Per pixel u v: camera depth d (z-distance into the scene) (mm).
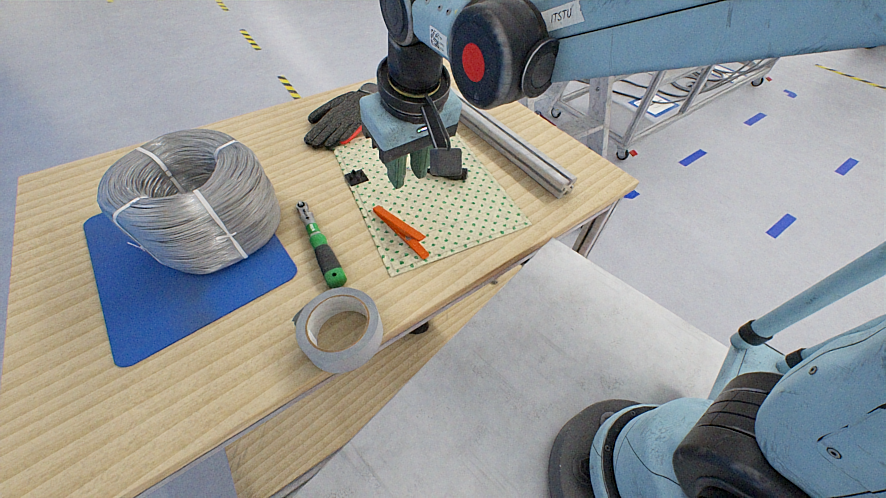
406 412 401
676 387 427
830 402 136
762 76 2674
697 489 198
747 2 125
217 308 518
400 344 1071
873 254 251
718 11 132
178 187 567
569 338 463
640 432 258
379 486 356
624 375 434
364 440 382
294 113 859
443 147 306
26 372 457
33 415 426
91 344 482
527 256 661
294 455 881
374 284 555
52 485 383
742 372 351
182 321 504
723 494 178
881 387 122
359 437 384
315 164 738
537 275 525
